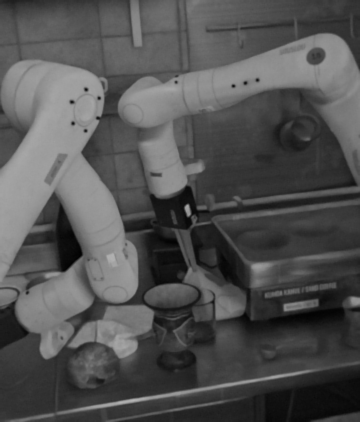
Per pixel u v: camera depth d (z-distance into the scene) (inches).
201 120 60.91
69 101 25.47
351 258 46.89
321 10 59.67
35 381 42.82
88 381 41.23
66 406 39.72
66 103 25.40
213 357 44.13
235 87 35.80
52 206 61.07
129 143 60.48
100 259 32.96
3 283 59.96
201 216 64.11
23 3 54.78
